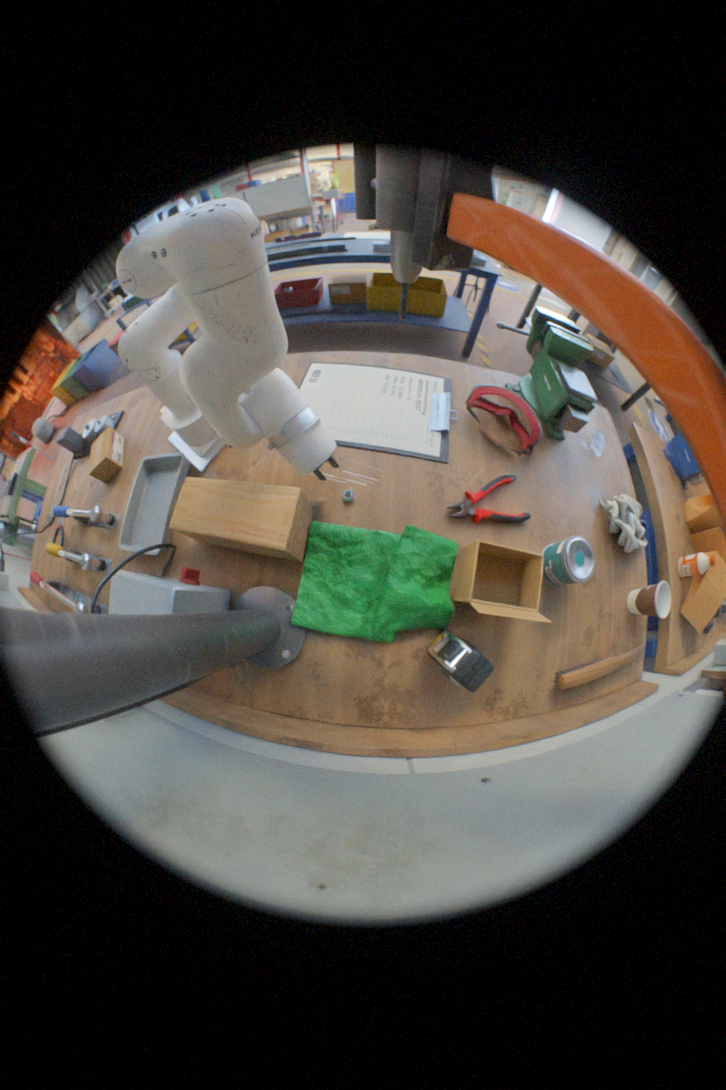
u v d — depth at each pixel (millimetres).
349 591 374
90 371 1438
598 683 327
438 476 425
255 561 393
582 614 364
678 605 349
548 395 405
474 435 447
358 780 198
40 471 1567
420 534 382
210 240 70
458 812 138
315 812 139
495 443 437
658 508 425
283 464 433
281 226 2770
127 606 228
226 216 61
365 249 926
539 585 318
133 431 474
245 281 120
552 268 66
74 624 66
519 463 433
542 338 409
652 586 302
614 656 338
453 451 437
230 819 103
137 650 99
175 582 277
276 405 282
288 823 118
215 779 148
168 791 103
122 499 426
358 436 440
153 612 227
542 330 350
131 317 2418
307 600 369
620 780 95
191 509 320
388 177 61
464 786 178
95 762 78
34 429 1289
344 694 344
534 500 416
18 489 406
